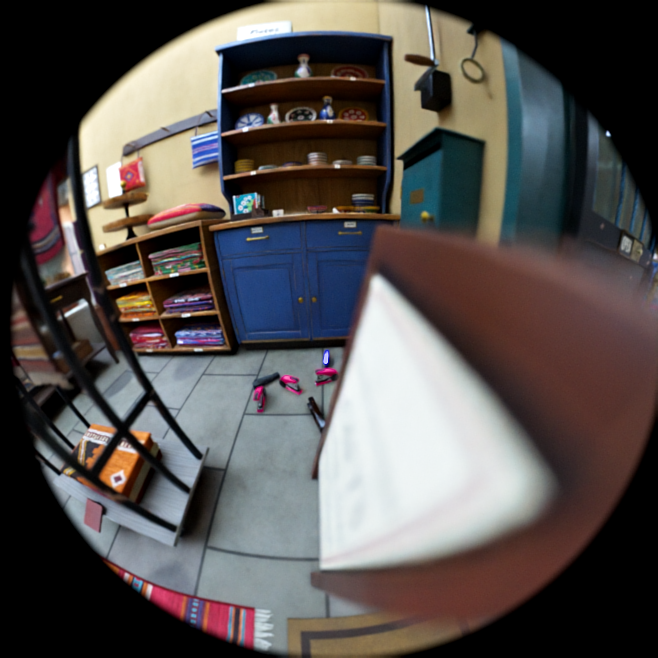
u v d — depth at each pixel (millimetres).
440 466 102
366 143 1116
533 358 59
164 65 583
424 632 194
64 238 191
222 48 510
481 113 322
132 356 356
